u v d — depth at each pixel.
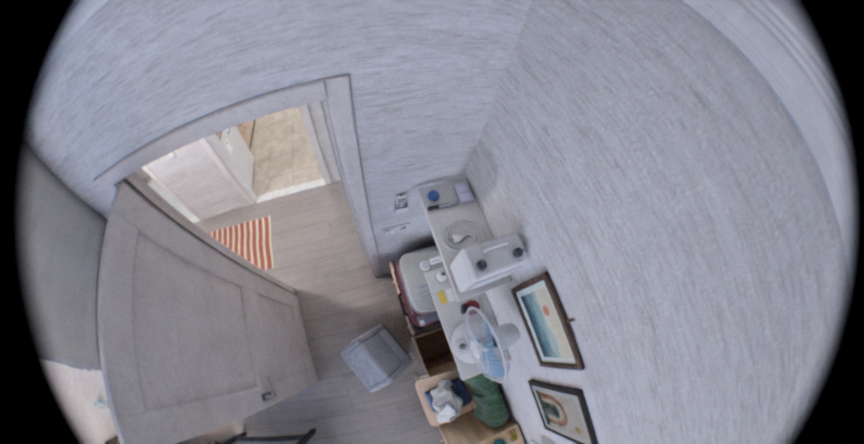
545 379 0.875
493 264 0.796
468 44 0.592
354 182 0.965
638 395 0.420
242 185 2.204
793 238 0.101
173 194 1.727
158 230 0.575
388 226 1.466
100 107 0.192
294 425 1.587
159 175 1.461
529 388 1.023
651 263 0.402
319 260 2.376
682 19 0.192
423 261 1.656
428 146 0.950
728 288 0.227
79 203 0.259
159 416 0.266
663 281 0.374
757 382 0.117
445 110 0.805
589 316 0.609
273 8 0.331
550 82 0.558
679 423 0.272
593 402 0.593
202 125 0.457
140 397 0.235
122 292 0.327
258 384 0.957
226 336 0.865
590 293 0.597
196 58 0.319
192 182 1.784
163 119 0.373
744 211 0.194
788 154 0.097
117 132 0.282
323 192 2.720
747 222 0.190
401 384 1.970
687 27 0.192
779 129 0.104
